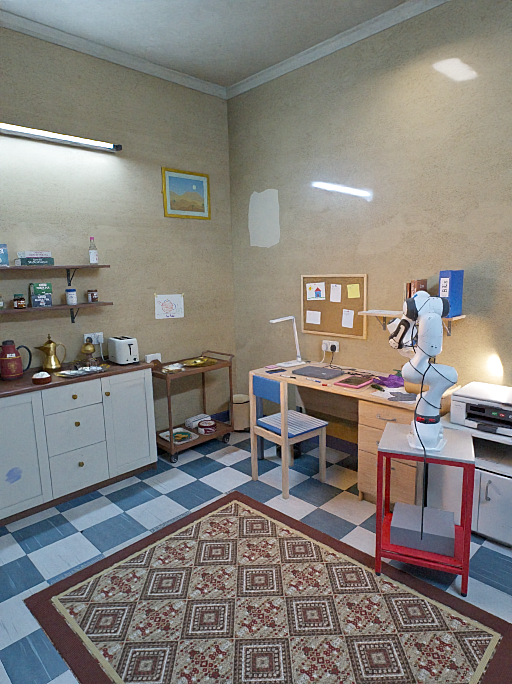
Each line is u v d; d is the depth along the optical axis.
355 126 3.218
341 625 1.908
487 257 2.705
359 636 1.849
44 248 3.120
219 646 1.818
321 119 3.416
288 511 2.818
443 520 2.234
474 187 2.703
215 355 4.340
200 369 3.613
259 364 4.297
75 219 3.252
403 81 2.924
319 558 2.351
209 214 4.090
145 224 3.659
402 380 3.011
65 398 2.881
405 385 2.722
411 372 2.120
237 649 1.802
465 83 2.660
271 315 4.090
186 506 2.910
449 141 2.770
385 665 1.712
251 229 4.122
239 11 2.829
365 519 2.706
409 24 2.847
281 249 3.892
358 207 3.291
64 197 3.181
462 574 2.034
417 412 2.145
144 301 3.725
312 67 3.410
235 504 2.913
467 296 2.820
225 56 3.422
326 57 3.311
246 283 4.272
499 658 1.727
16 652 1.819
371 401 2.725
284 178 3.758
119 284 3.549
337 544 2.462
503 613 1.954
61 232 3.191
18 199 2.972
